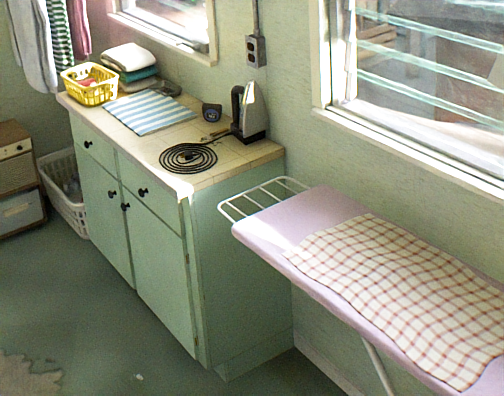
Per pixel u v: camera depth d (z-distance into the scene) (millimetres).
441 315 1595
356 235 1903
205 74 2763
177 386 2580
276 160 2392
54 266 3350
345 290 1715
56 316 3025
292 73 2258
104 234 3092
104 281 3193
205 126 2606
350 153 2105
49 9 3281
